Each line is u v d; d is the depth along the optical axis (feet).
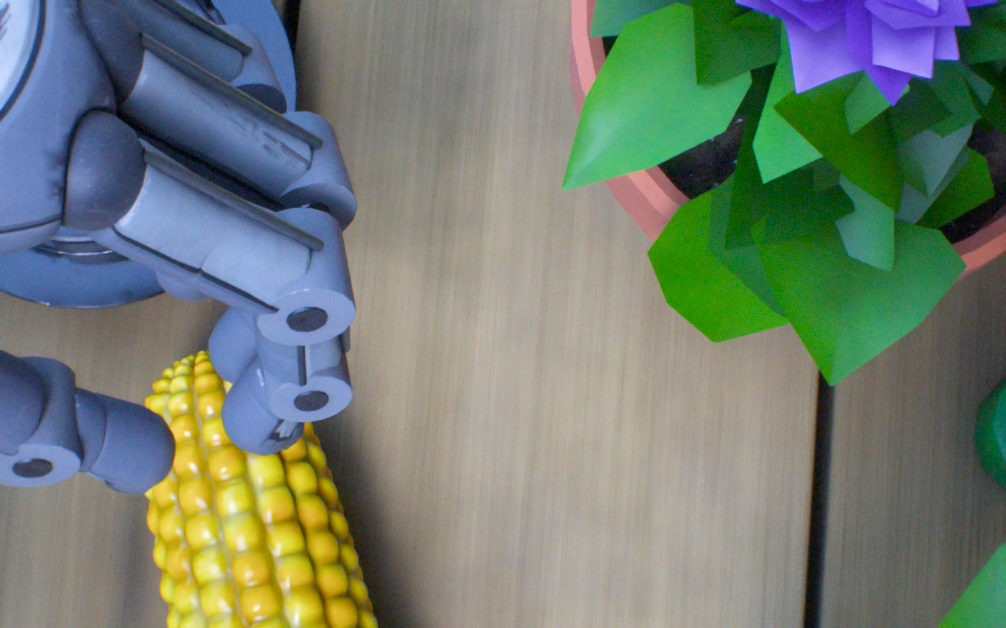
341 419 1.672
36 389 1.210
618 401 1.679
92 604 1.641
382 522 1.658
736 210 1.231
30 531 1.650
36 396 1.209
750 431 1.677
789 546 1.662
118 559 1.648
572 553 1.657
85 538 1.650
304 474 1.539
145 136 1.102
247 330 1.296
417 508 1.661
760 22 1.186
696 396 1.681
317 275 1.132
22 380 1.202
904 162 1.250
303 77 1.720
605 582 1.654
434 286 1.692
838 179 1.265
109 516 1.654
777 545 1.662
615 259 1.699
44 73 1.017
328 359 1.206
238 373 1.313
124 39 1.069
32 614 1.639
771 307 1.266
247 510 1.514
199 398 1.540
